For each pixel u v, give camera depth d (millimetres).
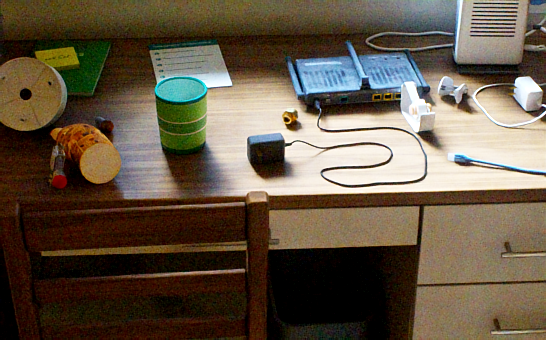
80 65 2252
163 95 2006
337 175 1951
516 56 2252
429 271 2010
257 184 1926
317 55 2320
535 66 2287
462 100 2170
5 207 1667
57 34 2393
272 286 2577
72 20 2378
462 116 2120
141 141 2039
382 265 2430
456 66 2285
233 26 2407
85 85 2184
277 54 2323
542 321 2087
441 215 1946
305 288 2603
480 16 2206
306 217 1932
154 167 1968
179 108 1945
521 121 2106
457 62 2265
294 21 2409
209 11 2385
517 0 2187
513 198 1930
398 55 2249
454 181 1938
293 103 2156
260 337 1877
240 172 1957
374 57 2241
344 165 1977
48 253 1941
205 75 2241
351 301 2575
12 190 1906
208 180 1935
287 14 2399
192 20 2394
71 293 1785
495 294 2047
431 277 2017
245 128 2079
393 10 2408
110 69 2264
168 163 1979
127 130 2070
